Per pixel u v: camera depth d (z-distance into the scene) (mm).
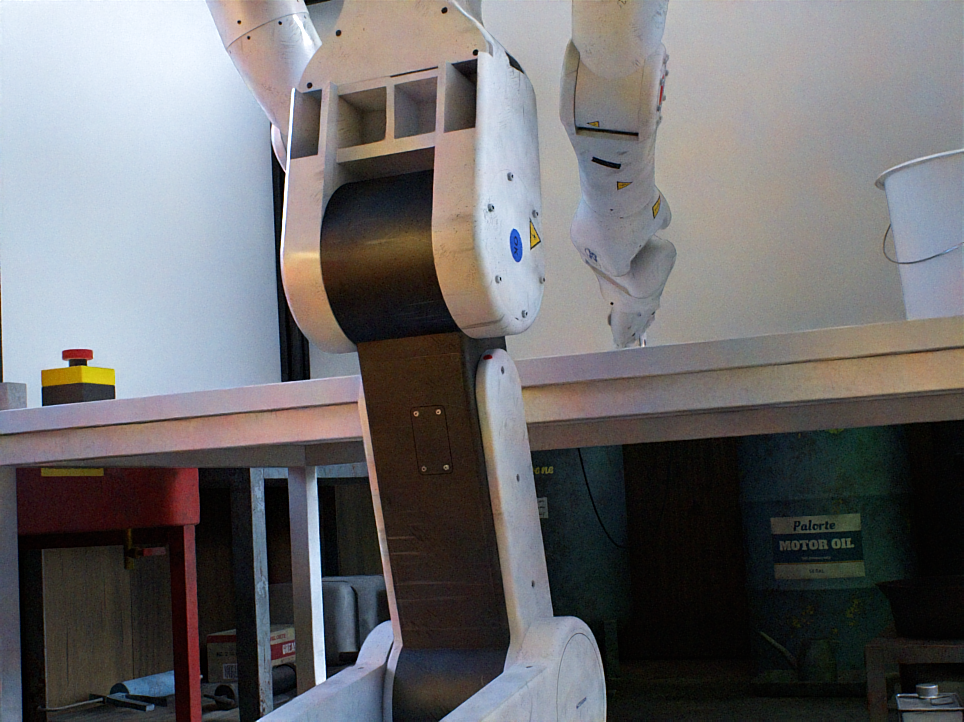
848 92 2211
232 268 2428
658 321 2311
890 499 4507
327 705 1182
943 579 3146
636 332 1831
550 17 2420
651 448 5330
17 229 1933
